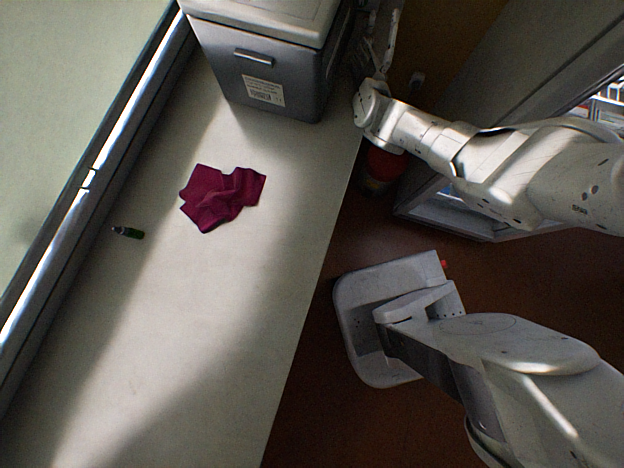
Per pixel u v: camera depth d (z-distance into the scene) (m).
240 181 0.609
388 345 0.781
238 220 0.596
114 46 0.491
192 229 0.591
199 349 0.534
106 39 0.473
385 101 0.516
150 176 0.621
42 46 0.388
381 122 0.497
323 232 0.589
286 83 0.536
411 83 1.200
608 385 0.246
